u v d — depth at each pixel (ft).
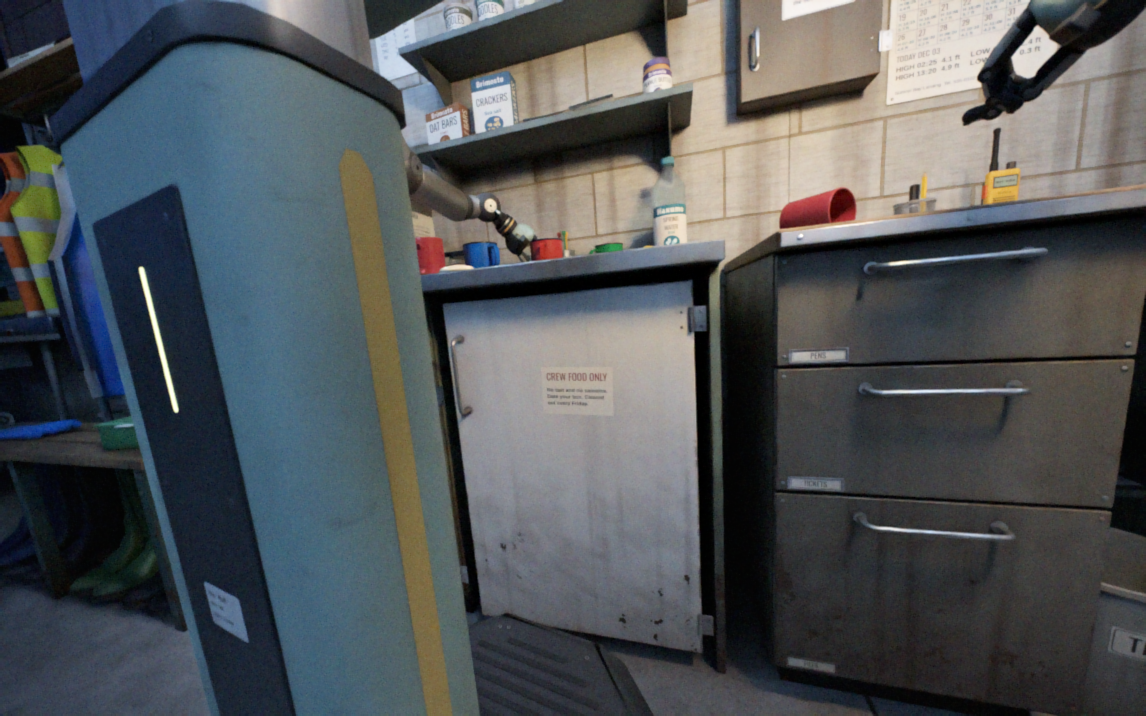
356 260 0.704
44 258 4.913
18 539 4.846
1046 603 1.944
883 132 3.458
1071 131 3.120
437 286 2.573
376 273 0.741
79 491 4.550
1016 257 1.659
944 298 1.849
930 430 1.957
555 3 3.442
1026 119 3.182
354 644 0.726
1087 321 1.719
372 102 0.735
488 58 4.110
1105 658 2.139
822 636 2.290
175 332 0.709
